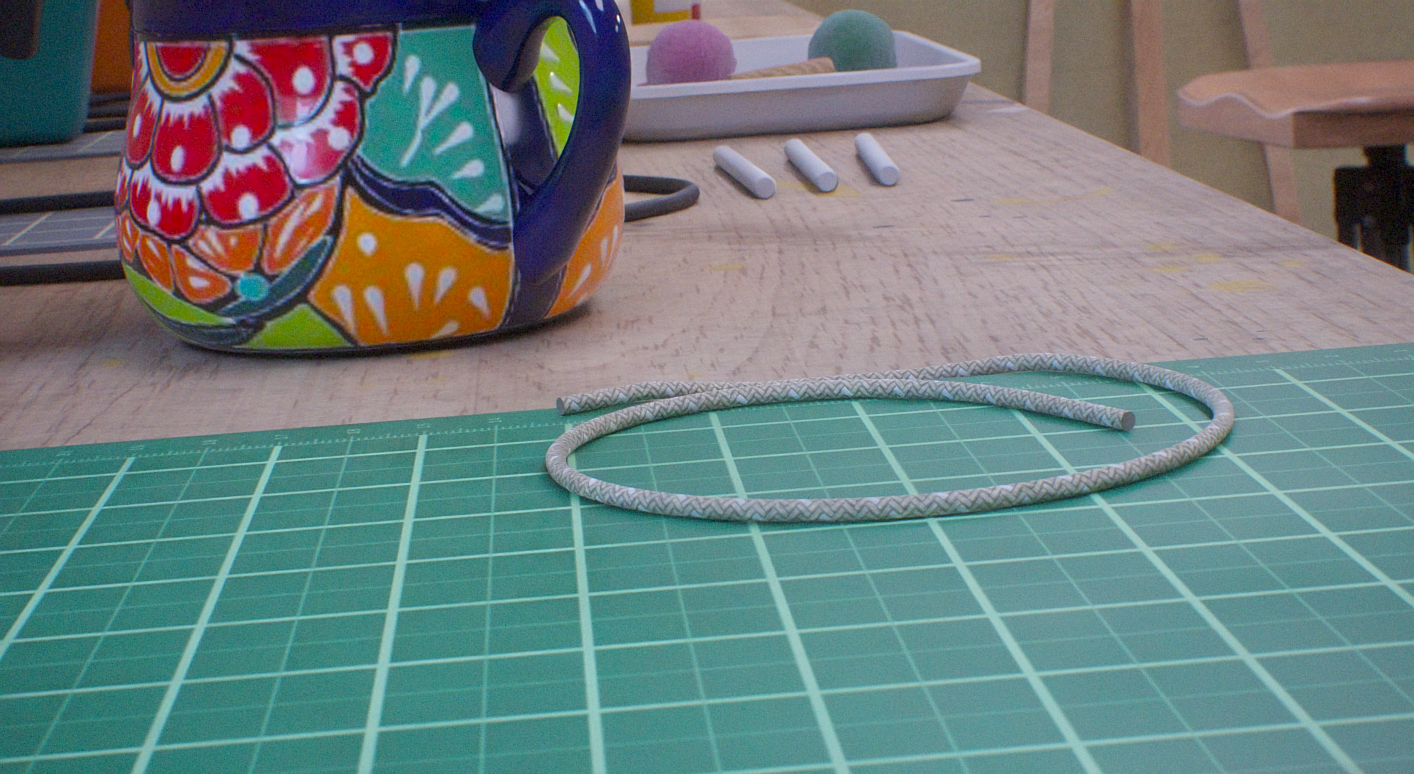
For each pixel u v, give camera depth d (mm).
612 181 590
